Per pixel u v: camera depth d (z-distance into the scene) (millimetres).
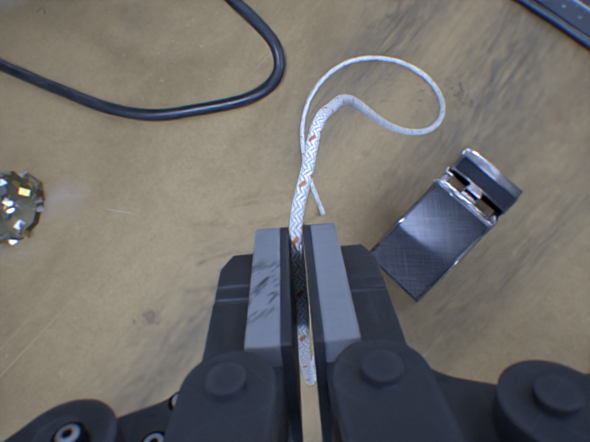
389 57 290
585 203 268
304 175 92
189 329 278
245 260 89
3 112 317
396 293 270
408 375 54
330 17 305
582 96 279
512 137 279
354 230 279
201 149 298
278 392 60
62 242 296
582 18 284
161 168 298
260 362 58
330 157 288
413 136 285
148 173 298
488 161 278
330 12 305
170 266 286
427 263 255
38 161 308
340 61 299
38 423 52
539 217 269
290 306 70
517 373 53
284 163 291
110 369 279
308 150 95
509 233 270
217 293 80
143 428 56
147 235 291
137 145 303
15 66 314
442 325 264
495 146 279
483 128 282
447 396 57
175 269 286
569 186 271
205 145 298
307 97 297
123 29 319
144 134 303
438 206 254
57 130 310
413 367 55
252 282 75
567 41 286
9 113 316
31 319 289
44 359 284
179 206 292
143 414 58
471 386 58
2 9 331
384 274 273
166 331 280
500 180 262
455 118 285
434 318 266
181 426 50
